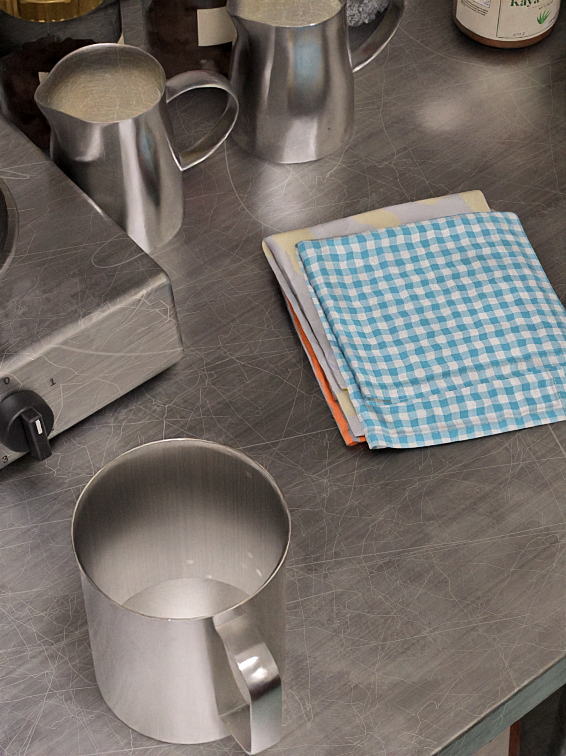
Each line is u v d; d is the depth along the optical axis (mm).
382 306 1119
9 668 976
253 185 1202
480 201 1182
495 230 1162
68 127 1093
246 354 1112
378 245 1144
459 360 1094
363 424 1063
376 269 1137
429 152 1222
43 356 1020
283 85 1167
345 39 1172
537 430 1077
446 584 1010
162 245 1166
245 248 1167
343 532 1032
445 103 1252
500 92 1259
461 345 1100
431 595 1006
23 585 1009
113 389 1069
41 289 1044
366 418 1064
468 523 1036
